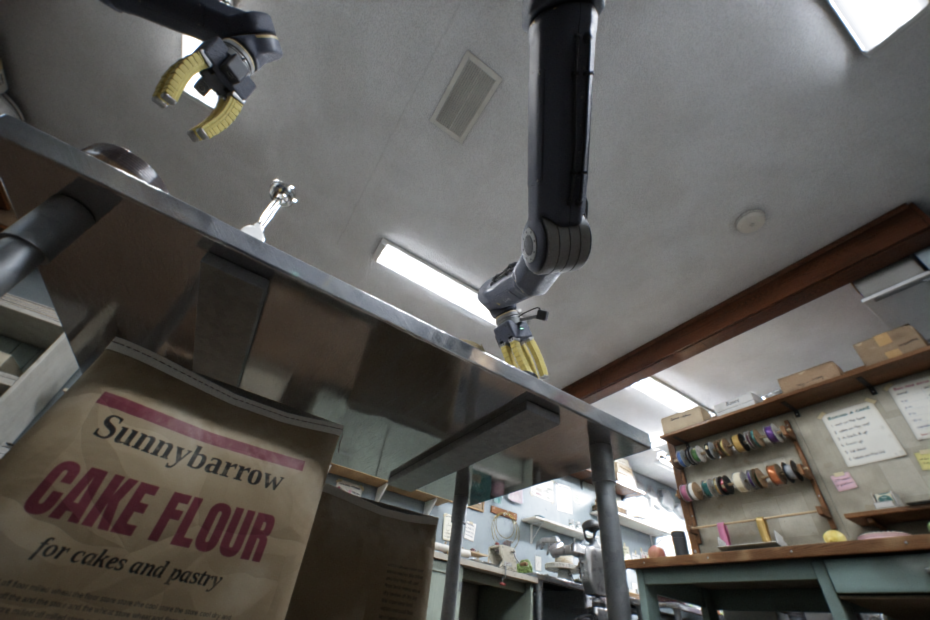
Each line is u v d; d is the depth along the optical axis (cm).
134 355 55.7
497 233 232.5
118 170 50.7
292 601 82.6
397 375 75.4
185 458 48.5
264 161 214.8
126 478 43.9
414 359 70.3
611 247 230.1
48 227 47.8
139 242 55.7
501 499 350.4
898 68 150.0
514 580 259.7
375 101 183.2
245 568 45.6
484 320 295.7
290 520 51.4
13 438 203.4
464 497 129.7
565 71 54.7
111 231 54.7
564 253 63.3
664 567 180.3
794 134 172.0
